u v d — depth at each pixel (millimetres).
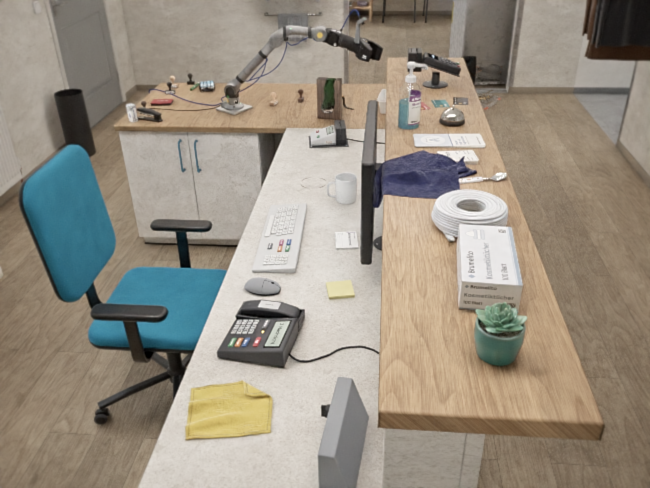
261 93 3526
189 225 2436
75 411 2447
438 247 1384
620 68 5612
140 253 3471
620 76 5648
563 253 3371
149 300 2285
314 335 1661
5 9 4006
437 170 1688
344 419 1263
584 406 965
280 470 1286
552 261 3305
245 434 1365
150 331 2130
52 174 2007
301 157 2712
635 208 3797
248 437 1364
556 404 970
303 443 1346
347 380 1354
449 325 1145
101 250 2283
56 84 4654
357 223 2188
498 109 5427
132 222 3787
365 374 1527
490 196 1468
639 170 4208
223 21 5741
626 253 3357
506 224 1434
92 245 2221
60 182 2045
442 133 1987
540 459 2197
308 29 3026
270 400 1452
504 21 5716
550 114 5286
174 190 3297
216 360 1584
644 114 4163
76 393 2533
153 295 2313
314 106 3307
